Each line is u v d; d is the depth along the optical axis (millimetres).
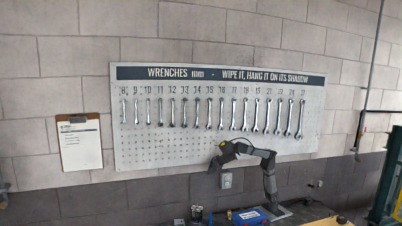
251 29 1566
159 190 1686
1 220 1351
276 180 2044
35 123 1275
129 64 1351
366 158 2424
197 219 1749
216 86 1583
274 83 1731
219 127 1663
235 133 1741
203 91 1562
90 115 1373
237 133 1747
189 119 1587
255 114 1752
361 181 2507
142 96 1434
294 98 1834
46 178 1385
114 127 1429
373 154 2453
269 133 1821
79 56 1258
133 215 1672
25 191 1361
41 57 1189
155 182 1658
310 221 1834
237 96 1659
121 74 1351
